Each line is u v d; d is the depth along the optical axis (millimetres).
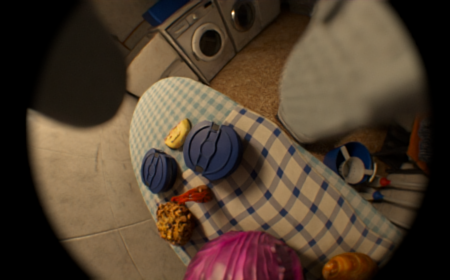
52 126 150
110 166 282
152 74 905
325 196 136
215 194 197
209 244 105
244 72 1360
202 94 278
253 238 105
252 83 1274
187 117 273
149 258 157
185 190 220
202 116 258
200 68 1257
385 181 429
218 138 189
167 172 211
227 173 167
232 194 188
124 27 748
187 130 249
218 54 1246
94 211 147
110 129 403
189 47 995
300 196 151
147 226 229
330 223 120
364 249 78
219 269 65
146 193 258
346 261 58
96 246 96
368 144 688
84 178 177
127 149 414
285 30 1364
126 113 625
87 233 100
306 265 107
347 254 68
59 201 89
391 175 493
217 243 100
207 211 192
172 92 328
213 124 198
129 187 288
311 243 119
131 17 728
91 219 128
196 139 203
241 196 182
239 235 109
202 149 193
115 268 90
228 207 183
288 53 1229
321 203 136
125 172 320
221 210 185
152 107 349
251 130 209
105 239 122
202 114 259
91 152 248
